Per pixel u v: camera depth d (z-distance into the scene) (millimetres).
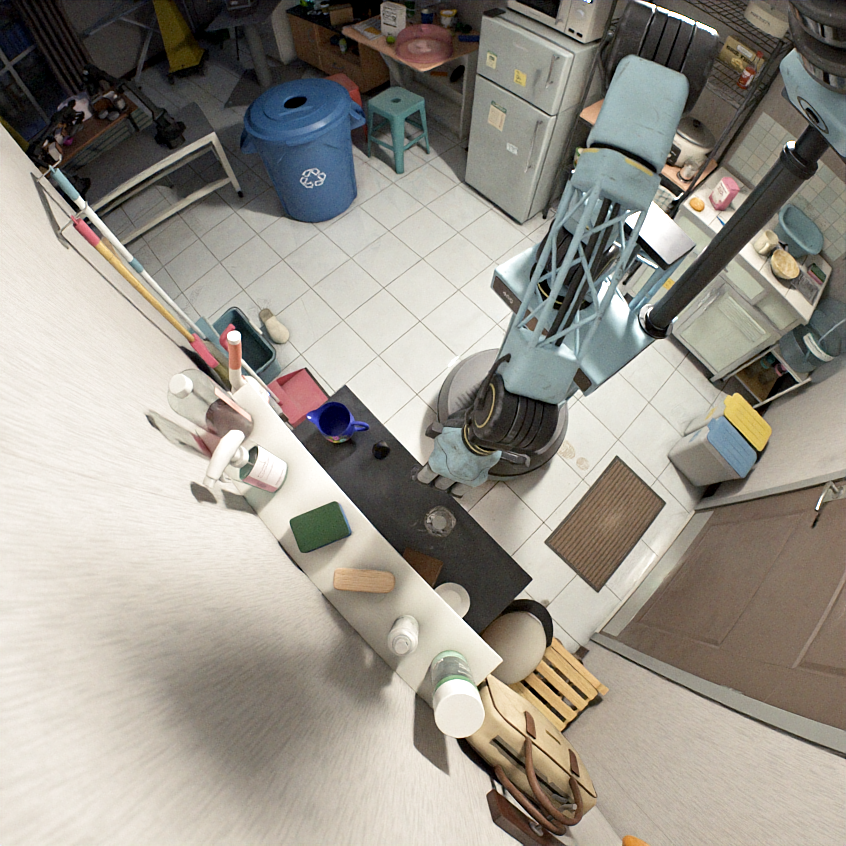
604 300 437
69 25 2240
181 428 736
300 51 3007
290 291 2428
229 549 522
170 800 152
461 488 688
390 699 559
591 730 1269
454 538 1183
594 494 2105
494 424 488
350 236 2547
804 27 221
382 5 1972
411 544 1177
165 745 184
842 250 1527
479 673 694
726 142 1677
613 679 1449
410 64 2070
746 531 1492
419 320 2378
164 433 626
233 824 170
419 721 570
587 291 478
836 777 443
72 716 145
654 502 2093
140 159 2065
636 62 343
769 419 2049
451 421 634
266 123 1891
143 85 3192
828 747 511
